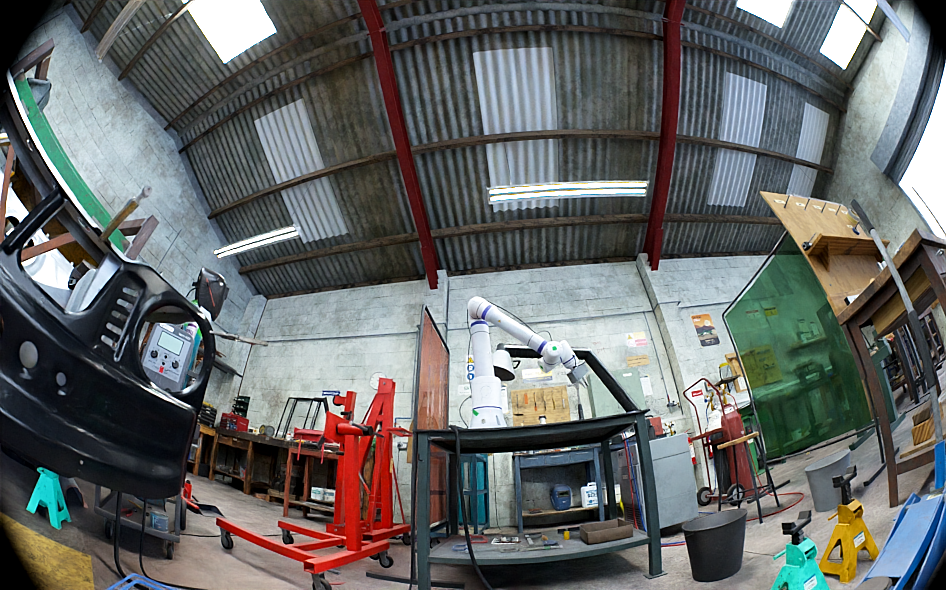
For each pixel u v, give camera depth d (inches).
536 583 43.58
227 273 193.43
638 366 160.00
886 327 16.60
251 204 174.32
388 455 85.09
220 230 183.83
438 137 154.68
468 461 110.97
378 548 52.25
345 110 138.32
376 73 125.42
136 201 9.51
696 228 187.00
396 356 183.63
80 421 6.15
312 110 136.62
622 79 125.69
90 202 14.38
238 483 140.96
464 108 143.27
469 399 163.64
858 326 21.79
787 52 78.39
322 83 126.03
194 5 50.27
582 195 120.53
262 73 111.98
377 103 138.58
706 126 134.95
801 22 51.35
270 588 26.13
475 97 139.04
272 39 94.26
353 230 195.13
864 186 90.62
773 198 41.35
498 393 60.85
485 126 149.36
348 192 175.76
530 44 116.41
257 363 192.84
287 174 161.64
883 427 13.57
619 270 198.28
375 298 211.02
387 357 183.94
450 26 110.60
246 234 189.69
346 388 175.06
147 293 15.13
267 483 139.20
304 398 170.78
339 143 152.77
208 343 22.10
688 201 173.92
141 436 11.56
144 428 12.05
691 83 118.90
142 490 9.58
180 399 17.54
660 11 90.95
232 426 139.22
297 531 54.61
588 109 139.33
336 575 41.17
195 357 55.80
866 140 72.30
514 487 134.68
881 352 37.04
